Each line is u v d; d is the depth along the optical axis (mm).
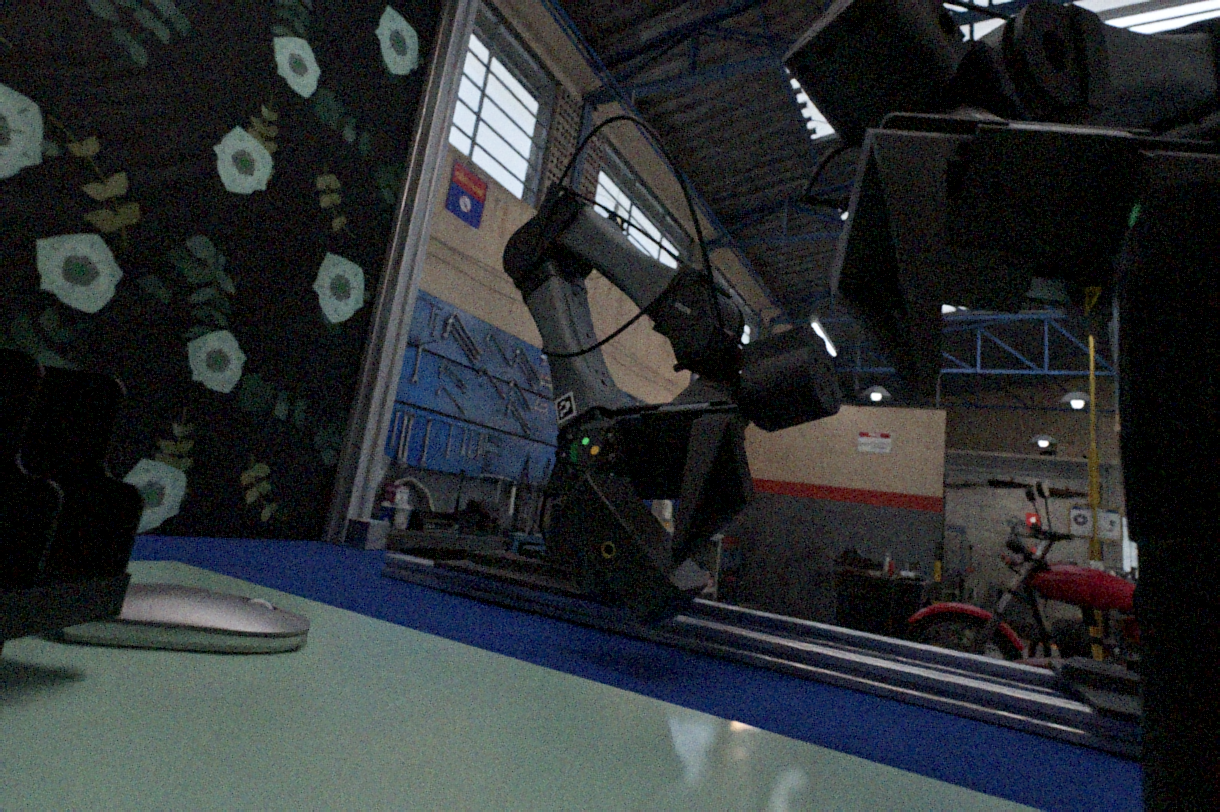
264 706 248
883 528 7095
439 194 3566
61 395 274
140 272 656
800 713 354
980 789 275
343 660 324
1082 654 3289
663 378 6050
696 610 628
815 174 341
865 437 7414
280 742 218
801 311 10005
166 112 673
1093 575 3253
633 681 370
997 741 356
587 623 523
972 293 276
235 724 227
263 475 782
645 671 398
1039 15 347
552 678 348
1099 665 453
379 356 893
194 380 707
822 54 322
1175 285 135
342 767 206
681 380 6547
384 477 3274
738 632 471
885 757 299
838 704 386
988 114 307
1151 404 134
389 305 909
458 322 3637
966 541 10963
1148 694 128
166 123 674
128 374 649
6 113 559
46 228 587
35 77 576
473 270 3819
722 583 7161
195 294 705
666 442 489
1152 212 142
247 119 751
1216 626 121
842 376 13391
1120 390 142
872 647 555
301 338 823
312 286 835
